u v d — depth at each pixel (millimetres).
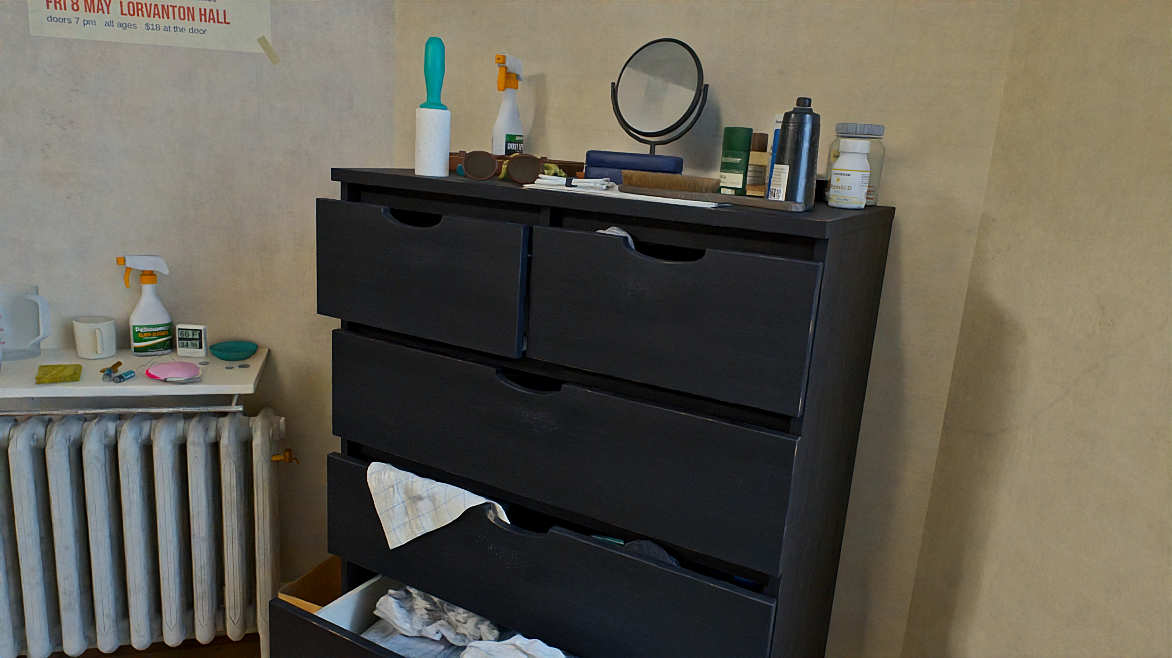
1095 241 1109
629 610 1141
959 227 1331
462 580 1291
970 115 1296
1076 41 1140
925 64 1315
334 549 1432
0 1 1626
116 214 1774
